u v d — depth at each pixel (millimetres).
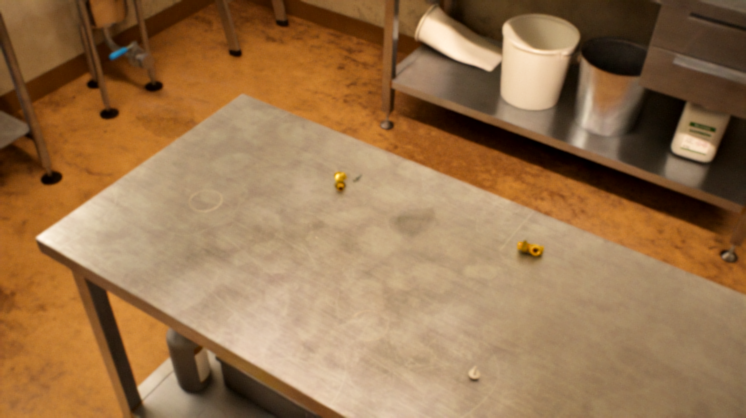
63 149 2942
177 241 1438
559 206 2765
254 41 3624
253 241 1443
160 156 1635
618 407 1183
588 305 1343
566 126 2737
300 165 1625
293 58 3514
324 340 1268
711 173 2550
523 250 1428
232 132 1709
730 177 2536
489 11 3198
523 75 2712
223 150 1658
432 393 1194
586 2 2940
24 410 2058
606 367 1241
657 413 1177
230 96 3257
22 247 2530
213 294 1339
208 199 1532
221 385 1877
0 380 2129
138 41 3564
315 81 3367
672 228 2691
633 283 1387
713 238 2657
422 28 3089
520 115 2783
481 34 3284
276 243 1441
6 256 2496
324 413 1189
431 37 3082
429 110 3217
